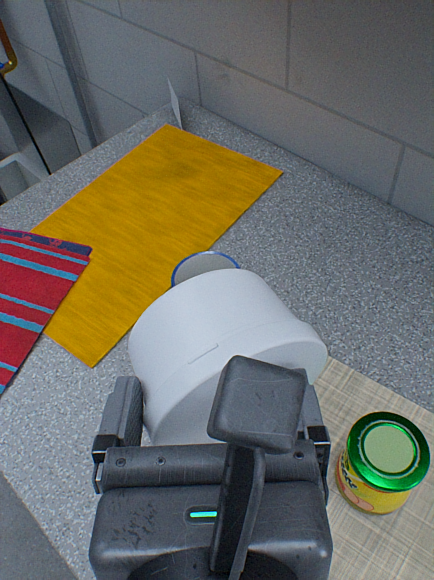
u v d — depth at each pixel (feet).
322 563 0.614
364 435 1.410
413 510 1.582
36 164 6.342
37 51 4.289
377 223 2.358
